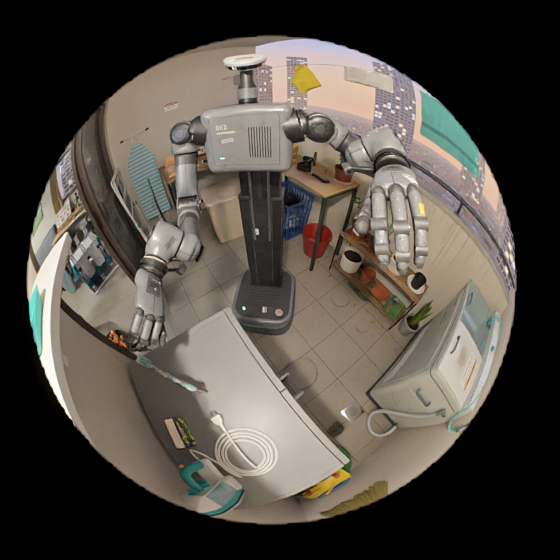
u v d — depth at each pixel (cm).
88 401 18.9
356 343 141.4
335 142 47.0
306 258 192.6
